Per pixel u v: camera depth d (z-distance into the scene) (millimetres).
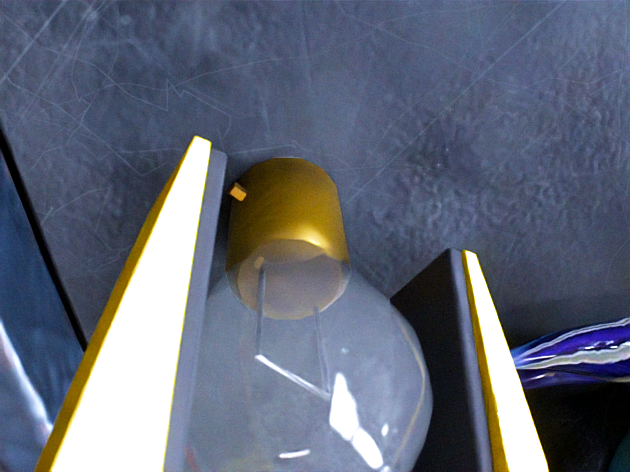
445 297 70
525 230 100
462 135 90
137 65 82
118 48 81
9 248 87
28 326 89
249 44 82
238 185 85
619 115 90
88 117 86
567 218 99
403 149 91
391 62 84
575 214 99
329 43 83
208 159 62
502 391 62
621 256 103
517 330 110
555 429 125
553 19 82
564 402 121
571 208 98
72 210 93
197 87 85
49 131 86
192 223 55
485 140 91
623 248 103
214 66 83
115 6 78
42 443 93
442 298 71
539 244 101
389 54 84
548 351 93
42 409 91
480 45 84
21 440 92
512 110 89
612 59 86
